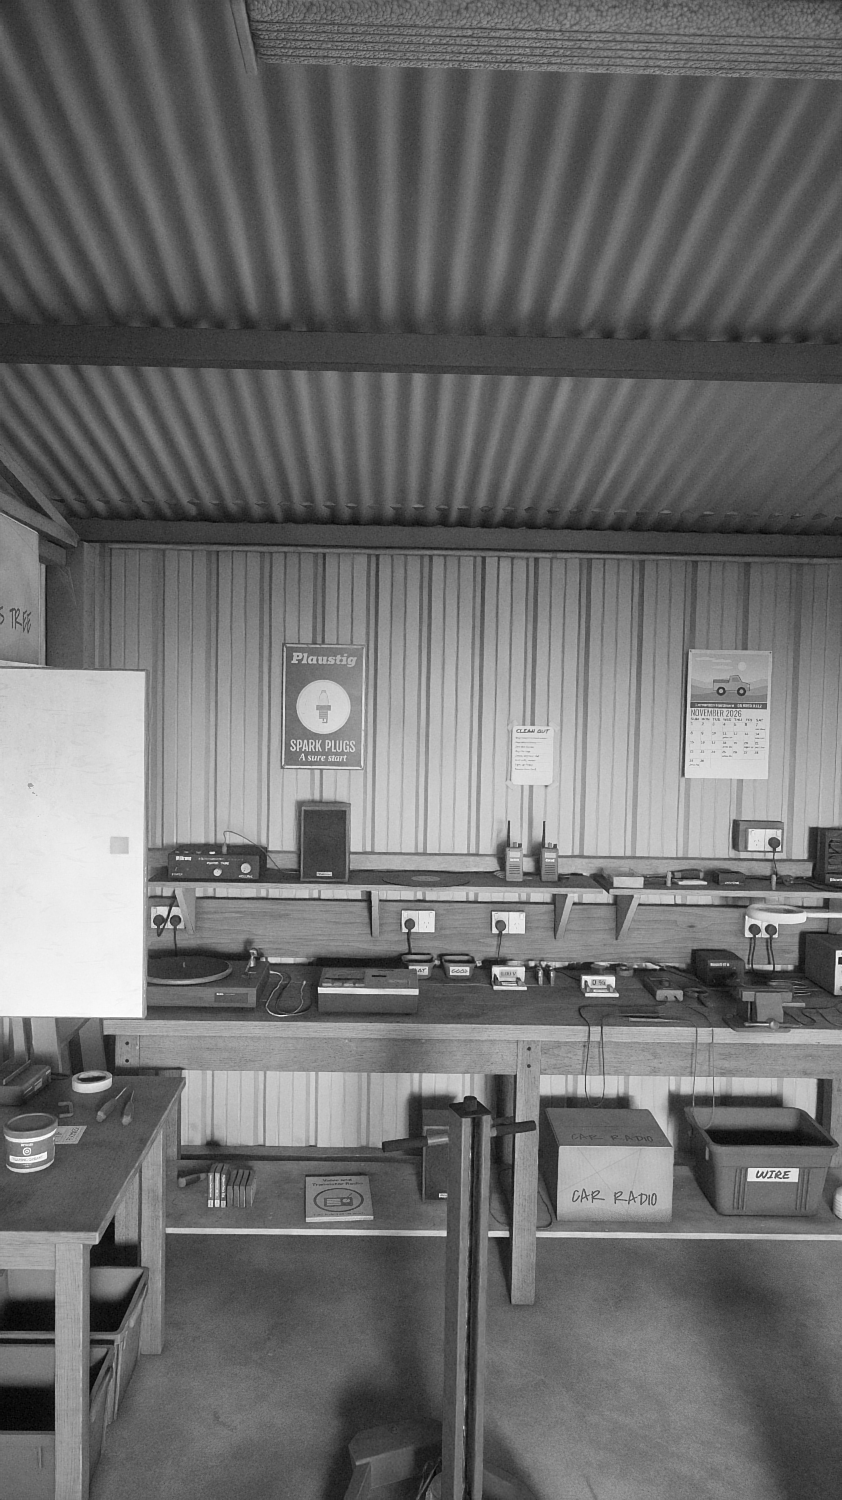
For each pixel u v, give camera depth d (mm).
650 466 3106
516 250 2094
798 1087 3746
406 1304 3040
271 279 2190
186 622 3625
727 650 3634
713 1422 2559
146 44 1597
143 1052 2997
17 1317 2745
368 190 1922
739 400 2702
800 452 2973
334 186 1903
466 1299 1995
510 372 2392
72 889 1449
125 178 1899
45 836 1444
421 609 3653
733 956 3494
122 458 3117
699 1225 3169
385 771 3663
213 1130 3723
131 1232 3020
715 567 3645
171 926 3575
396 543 3553
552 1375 2728
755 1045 3025
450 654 3645
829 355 2368
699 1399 2644
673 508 3421
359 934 3621
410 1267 3242
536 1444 2470
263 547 3525
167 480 3247
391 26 1184
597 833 3688
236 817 3663
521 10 1164
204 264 2141
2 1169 2259
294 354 2349
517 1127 2061
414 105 1712
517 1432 2510
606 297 2256
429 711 3657
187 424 2881
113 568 3611
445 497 3372
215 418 2828
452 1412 1987
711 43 1205
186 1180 3350
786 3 1166
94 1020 3316
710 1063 3025
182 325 2371
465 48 1222
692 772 3654
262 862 3408
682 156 1812
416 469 3152
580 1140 3211
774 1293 3135
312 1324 2933
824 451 2966
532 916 3628
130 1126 2501
